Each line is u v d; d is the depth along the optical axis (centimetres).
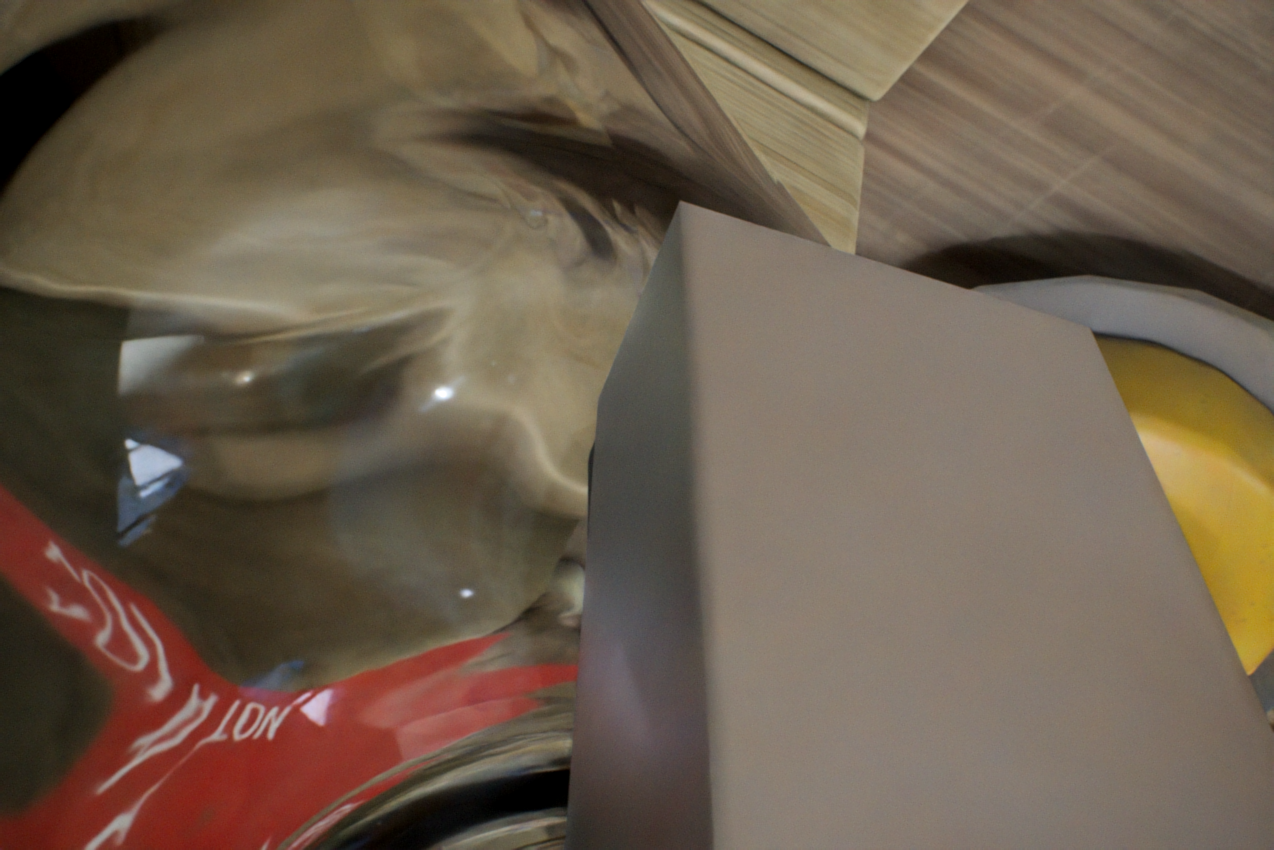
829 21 38.2
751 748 6.6
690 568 7.3
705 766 6.5
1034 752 7.0
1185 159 39.9
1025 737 7.0
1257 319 40.3
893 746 6.8
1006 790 6.8
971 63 39.3
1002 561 7.7
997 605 7.5
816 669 7.0
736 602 7.1
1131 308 41.0
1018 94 39.5
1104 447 8.6
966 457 8.2
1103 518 8.2
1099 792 6.9
